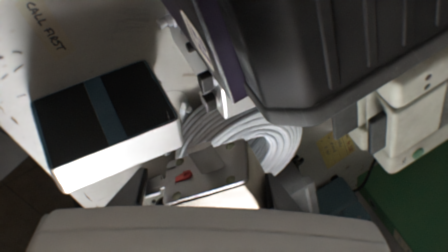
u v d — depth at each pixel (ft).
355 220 0.296
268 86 0.877
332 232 0.277
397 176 3.067
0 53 1.446
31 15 1.406
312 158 2.715
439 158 3.057
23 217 5.742
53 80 1.606
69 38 1.524
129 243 0.259
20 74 1.531
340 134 2.069
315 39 0.780
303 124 0.942
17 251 6.140
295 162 2.592
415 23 0.870
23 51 1.479
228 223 0.275
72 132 1.511
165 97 1.581
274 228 0.274
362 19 0.797
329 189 2.913
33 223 5.899
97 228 0.271
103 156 1.478
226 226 0.272
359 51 0.853
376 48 0.860
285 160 2.238
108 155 1.485
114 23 1.561
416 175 3.036
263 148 2.187
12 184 5.284
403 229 2.867
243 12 0.734
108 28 1.564
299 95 0.880
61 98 1.608
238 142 0.822
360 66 0.886
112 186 2.122
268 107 0.933
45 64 1.549
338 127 2.022
